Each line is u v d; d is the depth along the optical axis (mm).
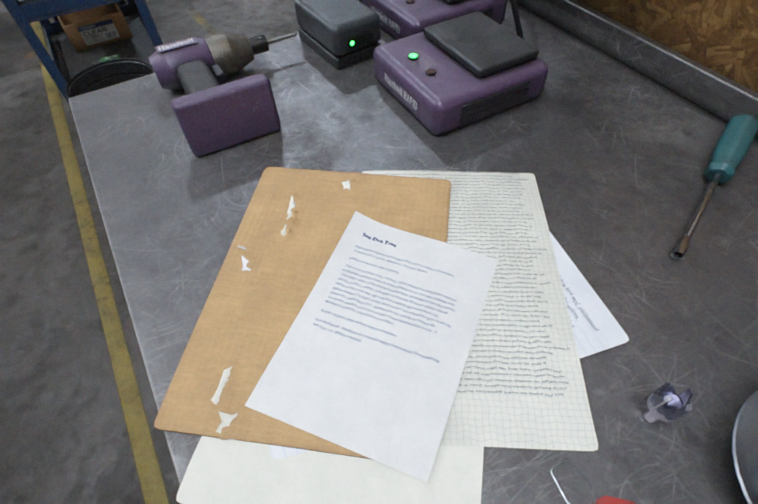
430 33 592
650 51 605
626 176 508
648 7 601
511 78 547
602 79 624
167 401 360
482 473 327
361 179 507
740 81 544
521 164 524
